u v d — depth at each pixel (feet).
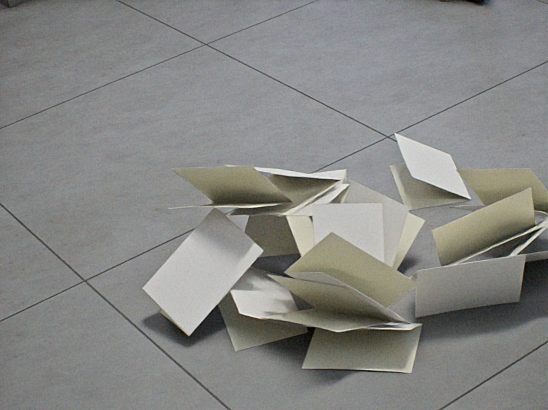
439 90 7.933
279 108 7.993
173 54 8.925
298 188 6.380
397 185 7.005
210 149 7.643
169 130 7.926
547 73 7.957
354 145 7.460
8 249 6.949
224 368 5.813
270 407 5.536
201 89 8.375
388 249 6.209
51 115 8.337
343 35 8.836
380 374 5.633
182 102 8.244
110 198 7.289
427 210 6.750
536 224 6.499
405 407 5.420
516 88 7.831
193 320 5.990
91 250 6.832
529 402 5.335
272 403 5.558
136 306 6.327
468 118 7.572
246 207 5.986
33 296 6.518
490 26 8.674
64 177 7.578
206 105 8.161
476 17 8.832
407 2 9.206
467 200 6.784
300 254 6.544
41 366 5.993
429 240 6.502
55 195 7.403
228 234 6.151
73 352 6.059
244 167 6.037
